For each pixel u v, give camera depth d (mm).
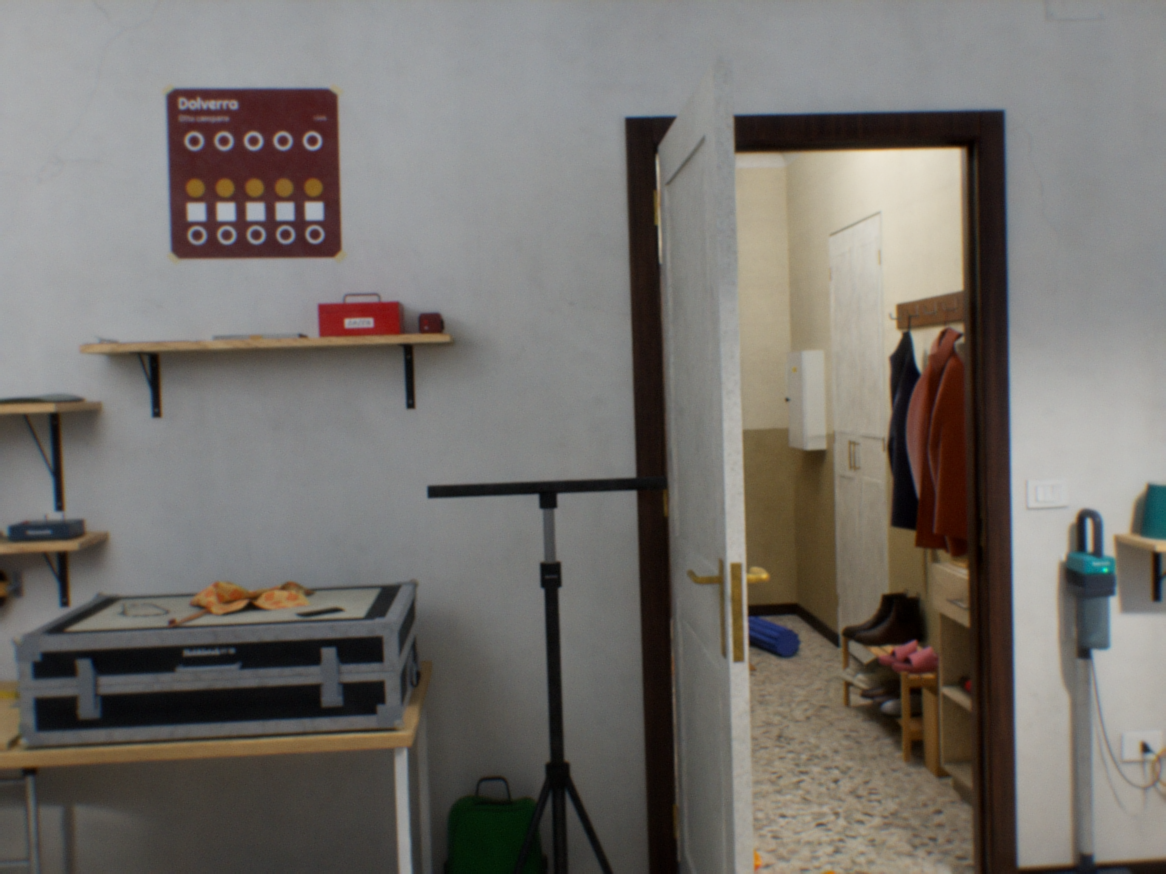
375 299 3236
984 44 3316
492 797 3318
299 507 3248
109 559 3220
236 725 2580
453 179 3236
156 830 3261
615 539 3309
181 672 2532
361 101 3211
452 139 3231
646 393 3282
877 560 5835
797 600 7526
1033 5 3320
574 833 3337
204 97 3183
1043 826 3427
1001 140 3316
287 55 3193
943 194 4786
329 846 3294
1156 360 3388
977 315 3364
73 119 3164
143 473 3216
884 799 4222
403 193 3229
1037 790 3421
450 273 3247
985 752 3422
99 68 3162
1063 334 3367
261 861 3283
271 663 2580
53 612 3217
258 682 2579
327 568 3260
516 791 3321
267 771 3273
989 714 3399
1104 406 3384
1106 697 3422
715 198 2407
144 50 3168
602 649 3320
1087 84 3340
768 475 7489
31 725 2552
